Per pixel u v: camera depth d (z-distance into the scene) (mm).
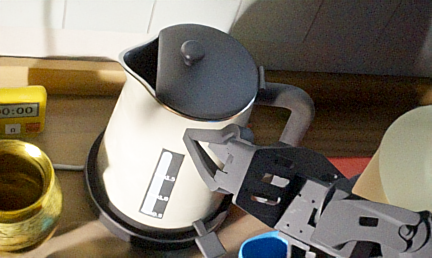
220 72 692
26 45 860
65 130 882
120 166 755
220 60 701
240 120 698
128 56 698
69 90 909
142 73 773
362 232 486
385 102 1029
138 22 846
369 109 1024
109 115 911
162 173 725
